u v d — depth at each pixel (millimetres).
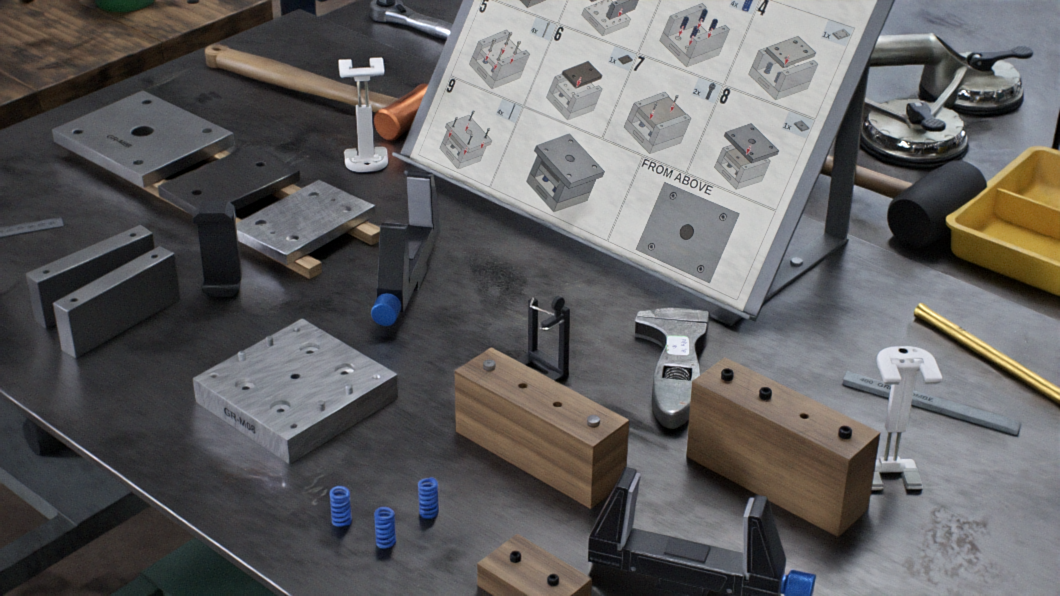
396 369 1423
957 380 1415
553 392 1294
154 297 1483
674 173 1536
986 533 1253
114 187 1679
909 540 1246
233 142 1727
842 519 1241
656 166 1548
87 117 1749
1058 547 1240
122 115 1753
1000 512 1273
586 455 1248
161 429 1351
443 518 1263
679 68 1549
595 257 1575
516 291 1525
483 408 1312
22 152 1740
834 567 1221
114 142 1703
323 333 1423
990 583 1207
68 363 1426
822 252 1578
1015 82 1875
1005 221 1669
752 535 1145
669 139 1544
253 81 1882
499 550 1201
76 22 2014
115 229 1611
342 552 1231
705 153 1521
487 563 1190
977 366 1432
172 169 1675
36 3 2060
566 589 1168
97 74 1916
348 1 4087
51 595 2349
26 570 2192
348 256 1573
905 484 1296
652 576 1195
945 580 1210
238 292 1521
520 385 1305
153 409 1373
